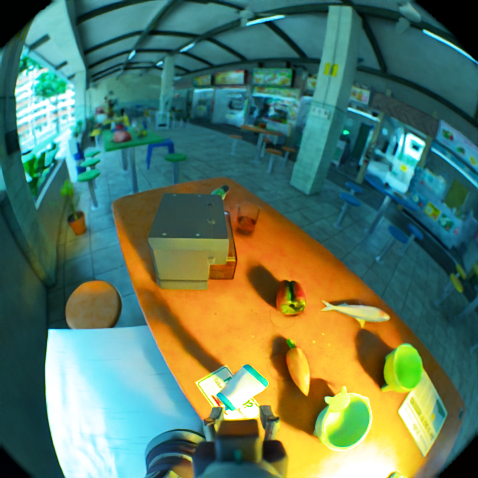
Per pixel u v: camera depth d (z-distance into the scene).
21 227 0.706
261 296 0.493
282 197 2.702
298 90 4.608
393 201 4.186
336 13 0.858
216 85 7.554
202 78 7.902
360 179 4.343
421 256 2.255
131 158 1.903
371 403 0.272
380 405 0.262
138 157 3.433
